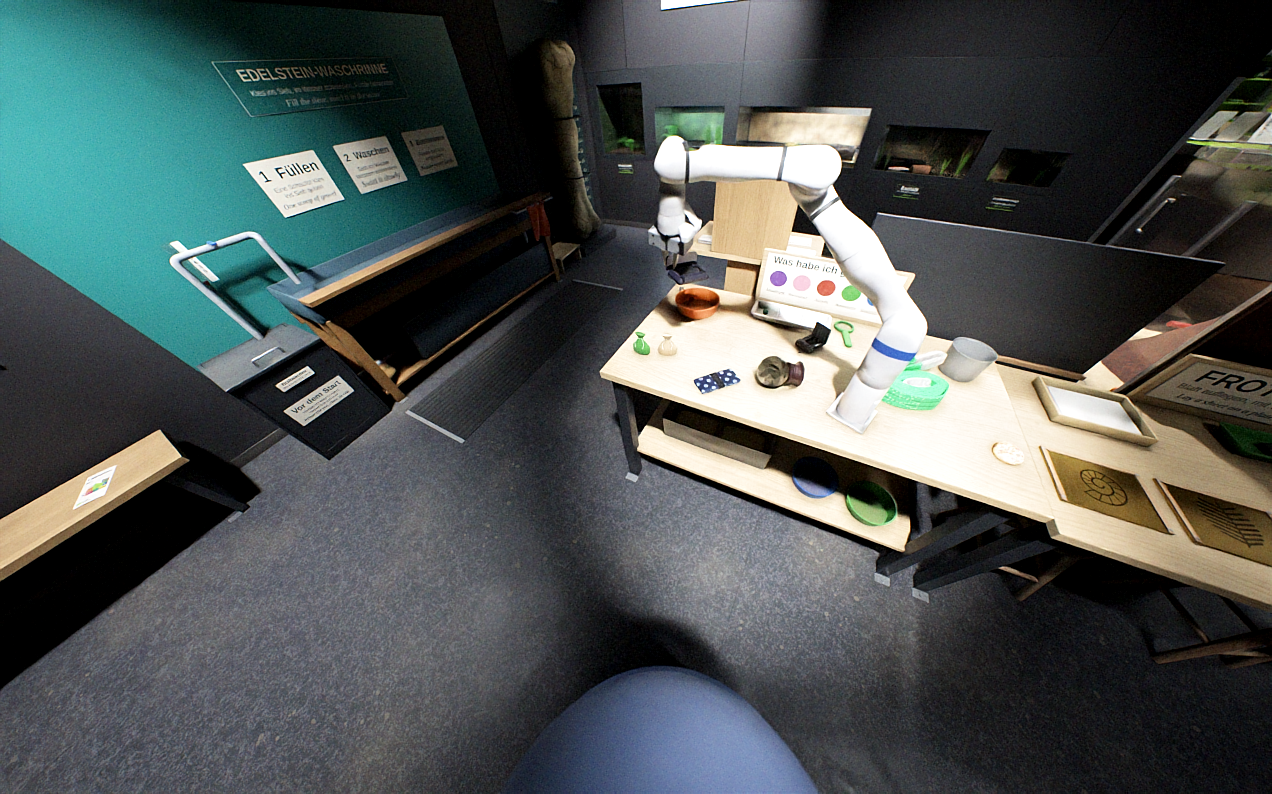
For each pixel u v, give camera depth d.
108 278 1.189
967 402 0.930
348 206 1.837
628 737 0.316
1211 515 0.696
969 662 1.034
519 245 3.000
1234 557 0.635
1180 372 0.857
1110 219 2.188
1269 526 0.669
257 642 1.154
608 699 0.379
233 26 1.260
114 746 0.947
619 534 1.425
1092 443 0.862
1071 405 0.939
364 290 1.691
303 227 1.687
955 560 1.037
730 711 0.365
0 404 1.061
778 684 1.035
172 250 1.313
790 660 1.079
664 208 0.756
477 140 2.404
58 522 1.083
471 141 2.366
